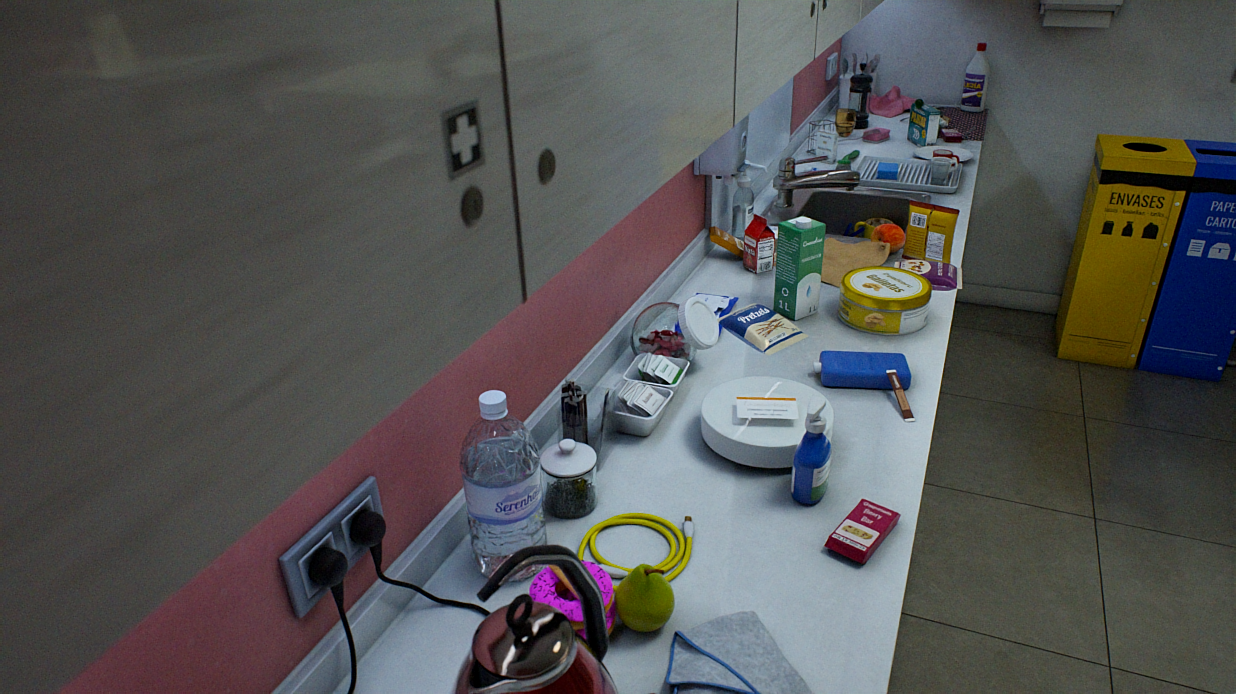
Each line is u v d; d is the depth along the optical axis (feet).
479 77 1.716
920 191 8.419
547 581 3.461
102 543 1.086
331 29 1.314
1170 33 10.283
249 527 1.324
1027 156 11.538
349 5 1.342
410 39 1.495
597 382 5.279
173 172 1.096
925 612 7.337
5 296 0.925
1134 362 10.799
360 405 1.532
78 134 0.971
